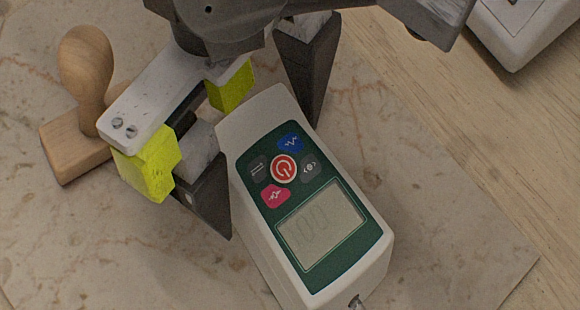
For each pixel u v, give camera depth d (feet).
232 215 1.707
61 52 1.595
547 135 1.899
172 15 1.412
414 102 1.914
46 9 1.945
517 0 1.892
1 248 1.674
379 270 1.639
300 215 1.632
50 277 1.655
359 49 1.970
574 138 1.901
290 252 1.583
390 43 1.984
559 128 1.910
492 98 1.934
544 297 1.721
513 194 1.825
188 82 1.466
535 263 1.754
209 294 1.662
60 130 1.735
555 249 1.772
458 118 1.903
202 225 1.728
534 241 1.777
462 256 1.737
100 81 1.607
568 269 1.753
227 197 1.596
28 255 1.672
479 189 1.811
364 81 1.917
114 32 1.929
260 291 1.672
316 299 1.544
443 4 1.182
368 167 1.816
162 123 1.445
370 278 1.622
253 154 1.672
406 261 1.723
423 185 1.806
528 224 1.794
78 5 1.956
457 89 1.938
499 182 1.836
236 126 1.697
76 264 1.670
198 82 1.484
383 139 1.851
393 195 1.790
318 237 1.614
